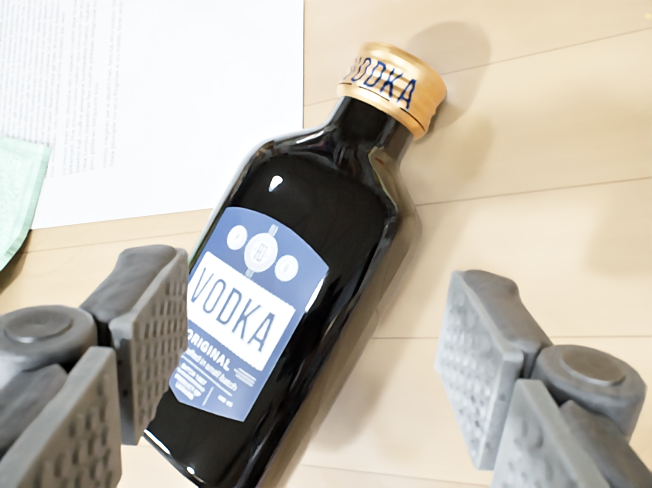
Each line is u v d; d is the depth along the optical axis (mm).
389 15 200
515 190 172
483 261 174
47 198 278
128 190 251
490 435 94
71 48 283
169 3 253
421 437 177
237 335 158
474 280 112
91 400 73
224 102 231
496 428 93
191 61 242
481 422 95
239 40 231
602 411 78
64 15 289
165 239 238
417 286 184
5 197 288
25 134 293
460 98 184
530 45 175
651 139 156
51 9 295
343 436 190
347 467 188
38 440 62
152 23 257
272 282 157
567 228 164
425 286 182
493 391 91
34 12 302
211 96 234
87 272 259
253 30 228
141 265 105
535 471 74
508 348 90
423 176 187
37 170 278
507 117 176
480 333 99
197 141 235
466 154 181
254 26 228
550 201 167
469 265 176
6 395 70
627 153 159
